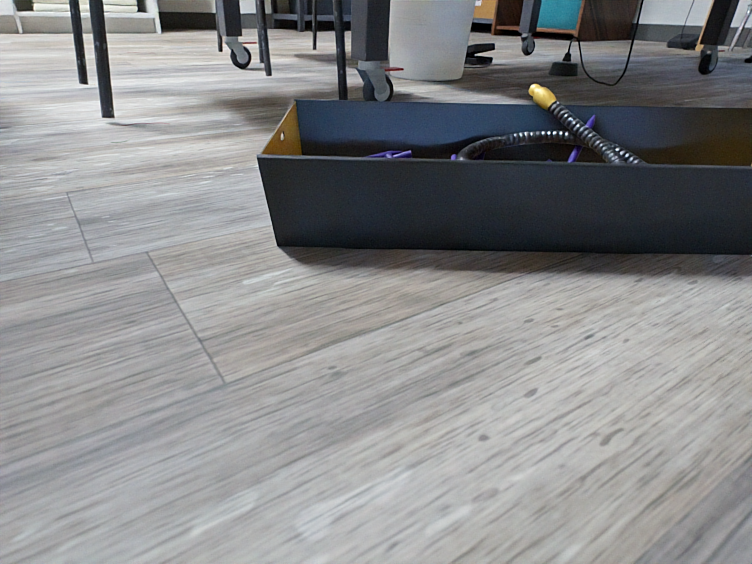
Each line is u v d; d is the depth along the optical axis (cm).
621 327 30.3
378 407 23.8
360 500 19.3
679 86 128.4
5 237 39.6
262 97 100.7
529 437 22.3
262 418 23.0
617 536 18.2
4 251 37.4
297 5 323.1
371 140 57.3
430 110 56.4
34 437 21.7
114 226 42.0
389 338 28.7
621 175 35.0
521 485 20.1
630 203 36.4
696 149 58.0
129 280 34.0
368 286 34.0
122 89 105.3
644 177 35.1
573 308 32.1
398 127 56.9
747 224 37.7
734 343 29.1
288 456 21.1
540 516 18.9
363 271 35.9
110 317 30.0
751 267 37.8
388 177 35.3
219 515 18.6
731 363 27.4
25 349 27.1
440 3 118.2
